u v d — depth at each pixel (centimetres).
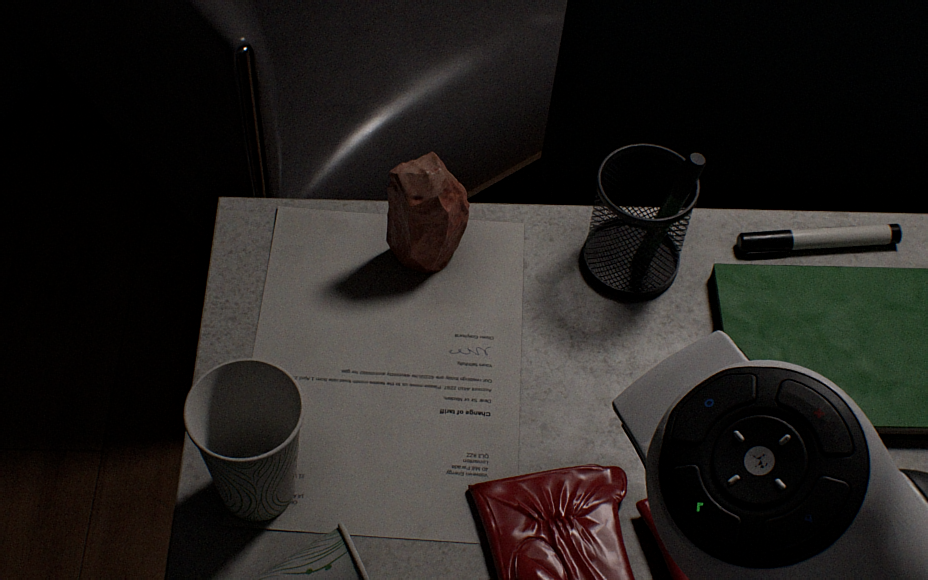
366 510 94.5
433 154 102.0
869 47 111.3
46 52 193.9
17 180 208.7
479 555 92.7
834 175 123.9
